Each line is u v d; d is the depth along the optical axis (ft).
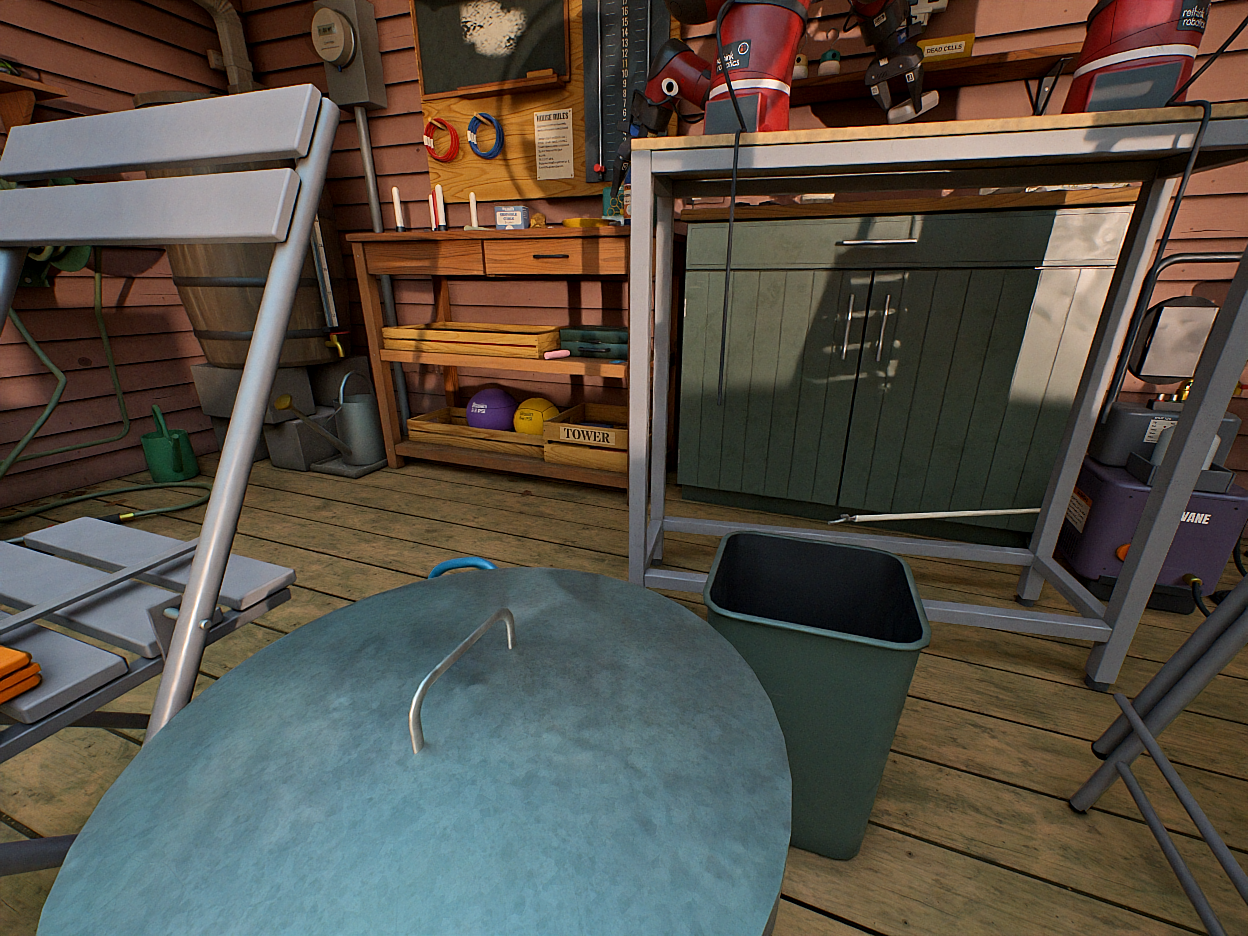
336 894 0.742
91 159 1.733
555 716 1.007
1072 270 4.035
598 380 7.223
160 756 1.004
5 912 2.163
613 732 0.984
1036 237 4.048
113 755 2.846
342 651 1.217
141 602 1.570
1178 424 2.807
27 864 1.179
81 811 2.554
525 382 7.691
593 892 0.756
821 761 2.151
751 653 2.065
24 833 2.469
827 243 4.554
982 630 3.856
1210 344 2.661
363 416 6.840
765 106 2.874
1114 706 3.184
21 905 2.185
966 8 4.777
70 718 1.267
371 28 6.706
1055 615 3.275
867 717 2.005
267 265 6.164
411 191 7.336
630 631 1.295
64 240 1.724
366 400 7.317
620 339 5.720
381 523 5.495
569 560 4.782
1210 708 3.183
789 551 2.624
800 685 2.048
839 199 5.558
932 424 4.710
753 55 2.809
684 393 5.446
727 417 5.363
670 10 3.365
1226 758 2.854
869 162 2.625
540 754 0.931
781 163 2.702
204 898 0.754
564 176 6.376
